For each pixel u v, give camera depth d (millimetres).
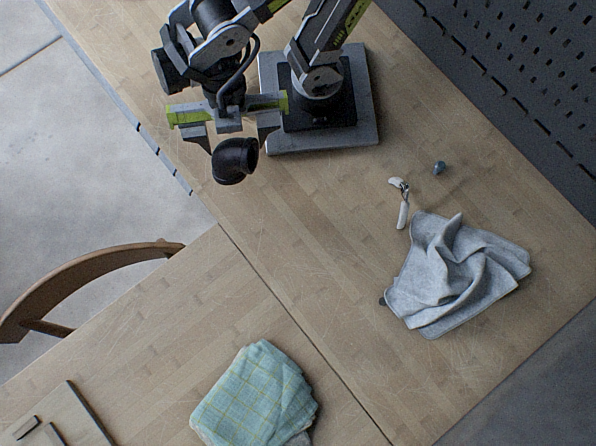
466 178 925
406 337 856
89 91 2021
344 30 717
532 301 869
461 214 874
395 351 851
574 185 867
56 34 2085
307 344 855
